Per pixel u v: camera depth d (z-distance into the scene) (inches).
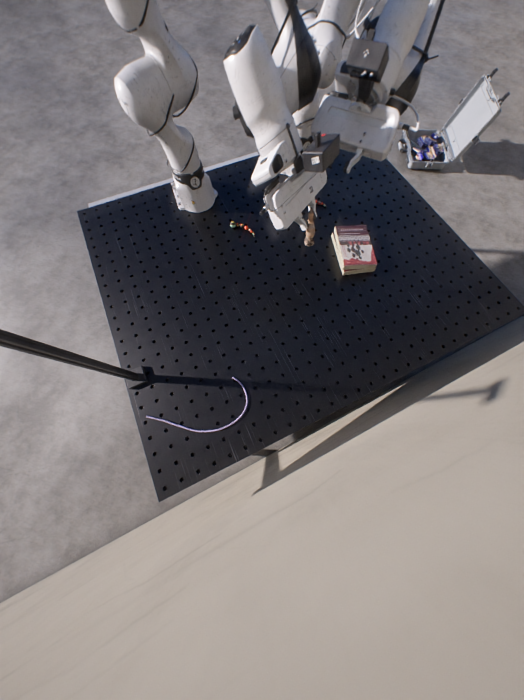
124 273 32.04
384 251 33.66
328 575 9.76
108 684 10.10
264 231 34.66
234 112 16.85
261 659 7.74
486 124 67.24
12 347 14.22
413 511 10.89
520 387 18.26
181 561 18.94
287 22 14.72
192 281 31.72
